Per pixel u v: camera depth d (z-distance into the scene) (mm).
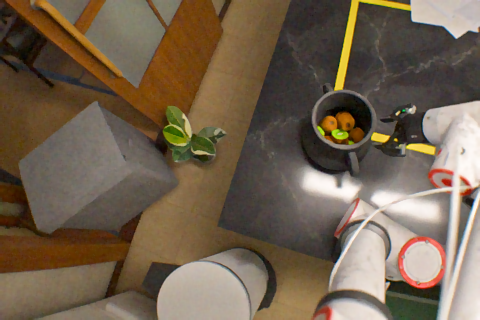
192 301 913
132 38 1254
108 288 1547
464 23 1066
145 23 1312
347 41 1106
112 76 1171
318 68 1081
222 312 890
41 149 1294
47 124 2116
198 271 952
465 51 1022
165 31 1485
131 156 1328
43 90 2252
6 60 2255
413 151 921
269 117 1037
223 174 1777
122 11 1146
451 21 1077
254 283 1107
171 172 1794
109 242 1518
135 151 1429
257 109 1054
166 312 911
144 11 1281
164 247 1662
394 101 993
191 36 1736
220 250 1616
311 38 1133
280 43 1144
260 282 1231
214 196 1735
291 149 983
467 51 1021
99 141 1261
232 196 953
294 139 995
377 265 468
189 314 898
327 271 1498
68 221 1271
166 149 1890
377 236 571
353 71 1056
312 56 1103
